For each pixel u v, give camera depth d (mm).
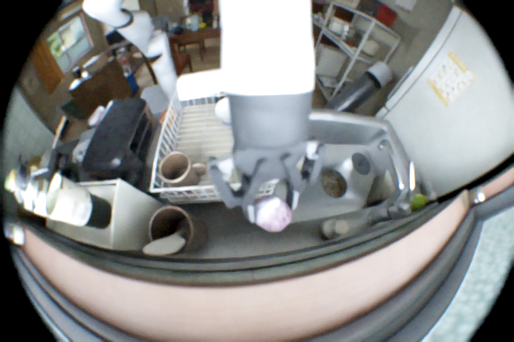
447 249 127
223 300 103
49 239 133
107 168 271
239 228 391
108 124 302
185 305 95
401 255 133
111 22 106
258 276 220
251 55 78
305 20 70
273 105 98
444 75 287
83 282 68
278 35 70
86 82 803
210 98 651
